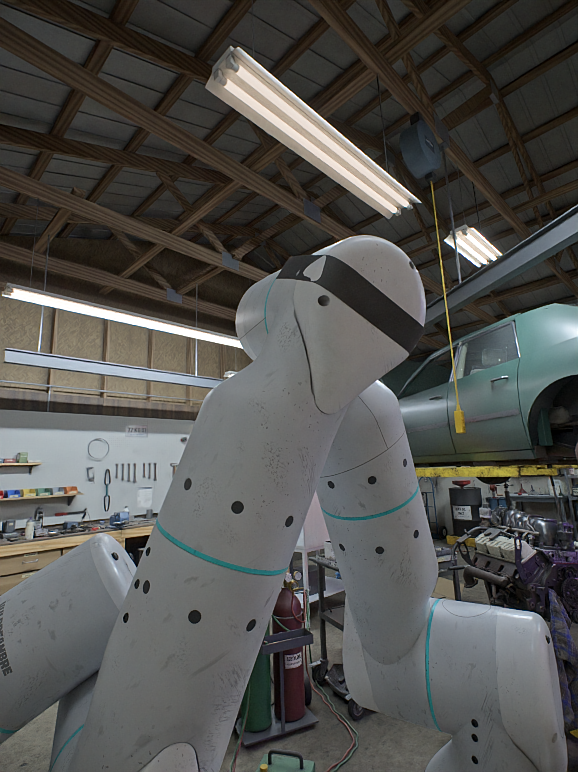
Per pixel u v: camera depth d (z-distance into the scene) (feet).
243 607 0.867
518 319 10.860
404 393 15.913
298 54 10.717
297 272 0.993
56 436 15.365
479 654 1.278
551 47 13.145
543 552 7.417
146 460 17.620
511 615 1.359
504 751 1.191
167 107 11.350
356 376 0.923
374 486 1.235
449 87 14.059
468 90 14.653
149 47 9.008
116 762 0.803
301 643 7.830
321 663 9.695
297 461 0.907
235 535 0.859
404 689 1.351
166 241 13.188
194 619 0.838
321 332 0.892
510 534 8.070
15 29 7.057
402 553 1.280
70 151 11.495
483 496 26.199
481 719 1.226
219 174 15.337
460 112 10.708
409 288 0.970
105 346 17.460
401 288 0.960
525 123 15.265
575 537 21.460
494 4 11.055
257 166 10.524
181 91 10.902
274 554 0.900
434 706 1.302
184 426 19.175
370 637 1.393
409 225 20.371
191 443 0.958
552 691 1.192
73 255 17.434
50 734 8.184
